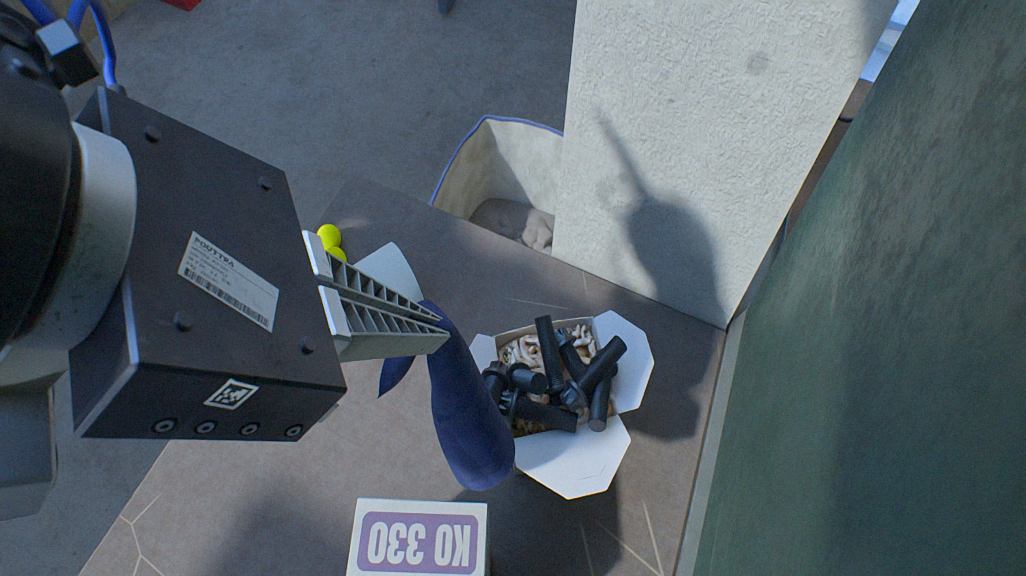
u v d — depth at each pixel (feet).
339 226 2.503
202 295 0.683
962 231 0.857
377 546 1.424
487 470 1.390
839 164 1.631
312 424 0.818
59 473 5.069
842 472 1.010
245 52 7.826
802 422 1.290
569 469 1.597
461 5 8.496
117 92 0.751
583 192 2.155
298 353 0.761
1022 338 0.657
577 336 1.891
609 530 1.942
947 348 0.801
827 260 1.472
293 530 1.900
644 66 1.695
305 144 7.057
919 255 0.971
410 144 7.122
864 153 1.435
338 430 2.070
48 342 0.607
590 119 1.910
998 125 0.848
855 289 1.216
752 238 1.967
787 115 1.612
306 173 6.836
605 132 1.921
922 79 1.200
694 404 2.172
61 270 0.568
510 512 1.958
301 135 7.127
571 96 1.878
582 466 1.603
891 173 1.212
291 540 1.885
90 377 0.605
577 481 1.566
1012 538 0.582
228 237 0.772
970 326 0.763
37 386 0.722
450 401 1.281
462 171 5.604
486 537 1.448
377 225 2.514
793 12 1.421
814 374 1.309
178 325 0.629
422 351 1.166
